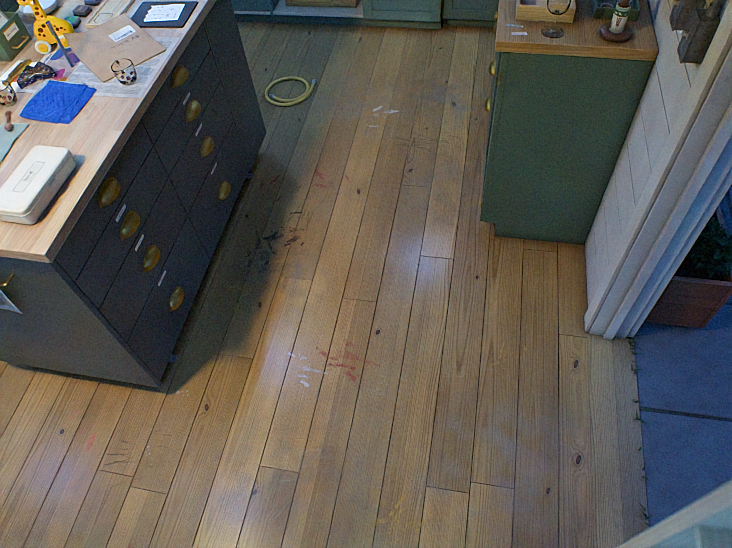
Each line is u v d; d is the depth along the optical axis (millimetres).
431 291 2160
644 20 1615
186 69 1805
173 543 1688
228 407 1938
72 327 1609
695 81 1209
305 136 2731
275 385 1975
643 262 1636
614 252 1784
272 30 3306
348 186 2514
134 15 1811
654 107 1525
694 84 1214
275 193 2520
